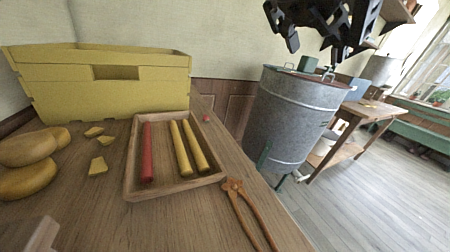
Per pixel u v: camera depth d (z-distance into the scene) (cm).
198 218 18.7
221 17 69.3
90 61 27.8
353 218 92.4
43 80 25.8
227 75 89.4
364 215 95.1
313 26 15.6
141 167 22.3
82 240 14.1
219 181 24.9
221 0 64.8
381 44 137.2
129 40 60.4
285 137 60.8
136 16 56.5
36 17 33.2
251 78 97.4
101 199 18.5
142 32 60.7
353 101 104.7
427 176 147.8
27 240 5.7
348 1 11.1
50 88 27.0
